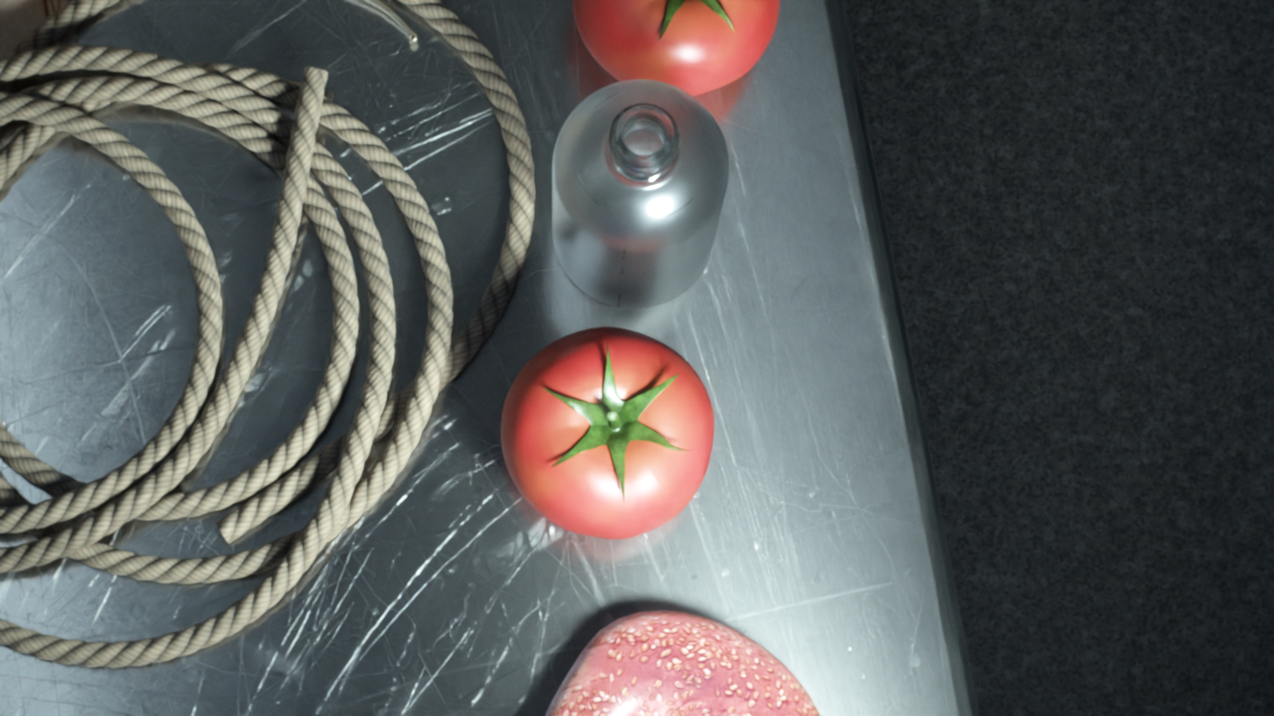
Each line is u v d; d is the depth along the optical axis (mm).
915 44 1842
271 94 930
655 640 890
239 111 927
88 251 926
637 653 888
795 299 929
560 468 873
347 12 941
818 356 927
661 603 912
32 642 896
